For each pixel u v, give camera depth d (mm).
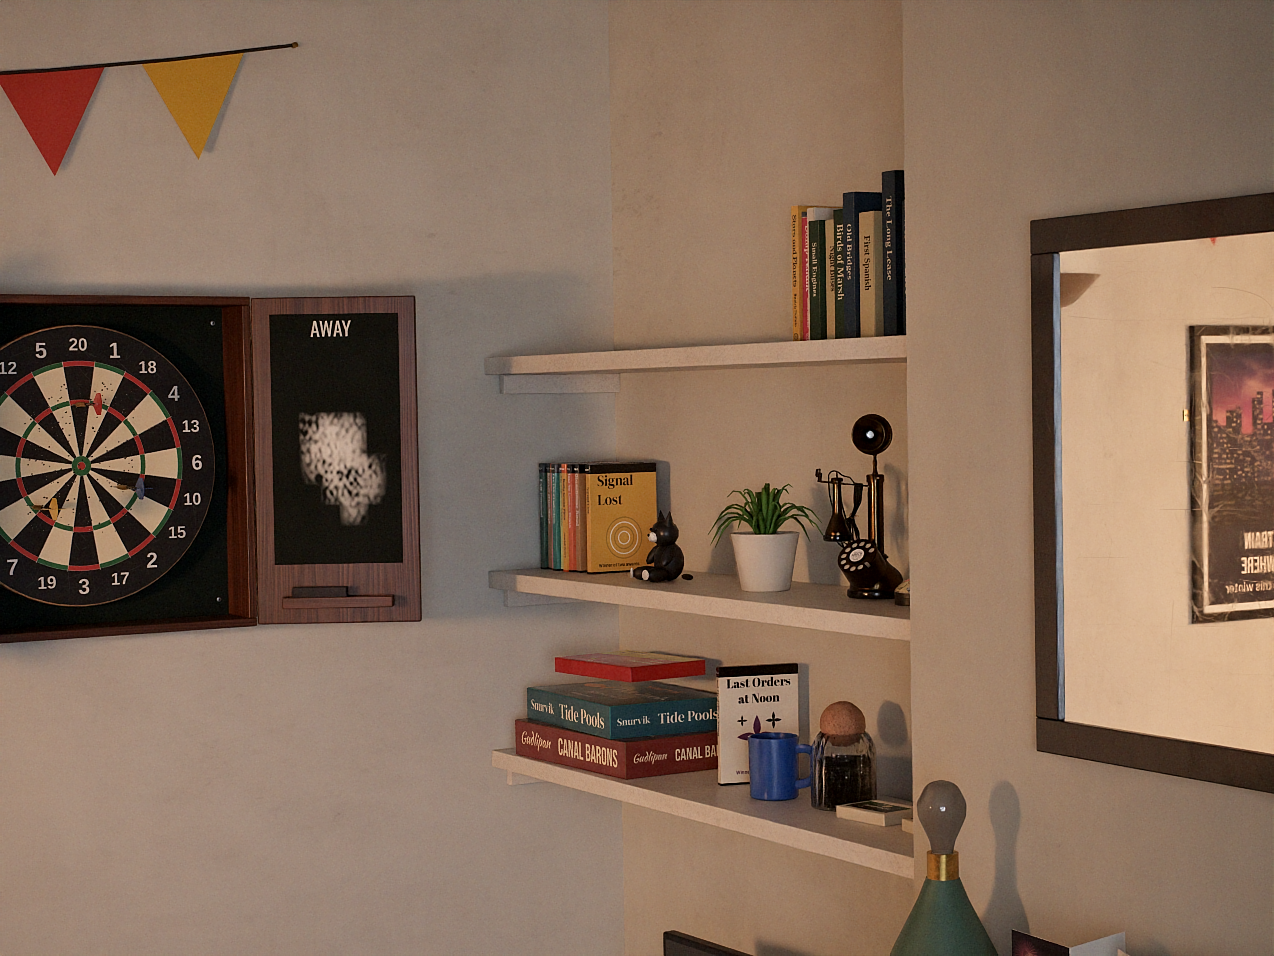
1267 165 2461
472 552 4194
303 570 3873
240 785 3978
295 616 3876
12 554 3721
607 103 4320
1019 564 2819
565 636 4295
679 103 4117
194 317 3907
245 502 3866
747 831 3509
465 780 4195
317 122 4027
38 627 3768
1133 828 2665
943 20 2911
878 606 3359
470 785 4201
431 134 4138
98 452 3789
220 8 3935
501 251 4213
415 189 4124
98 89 3831
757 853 3979
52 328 3747
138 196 3868
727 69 3984
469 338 4183
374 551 3873
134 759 3882
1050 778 2783
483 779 4214
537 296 4252
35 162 3780
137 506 3823
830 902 3801
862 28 3655
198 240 3922
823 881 3816
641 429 4262
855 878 3740
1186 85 2558
